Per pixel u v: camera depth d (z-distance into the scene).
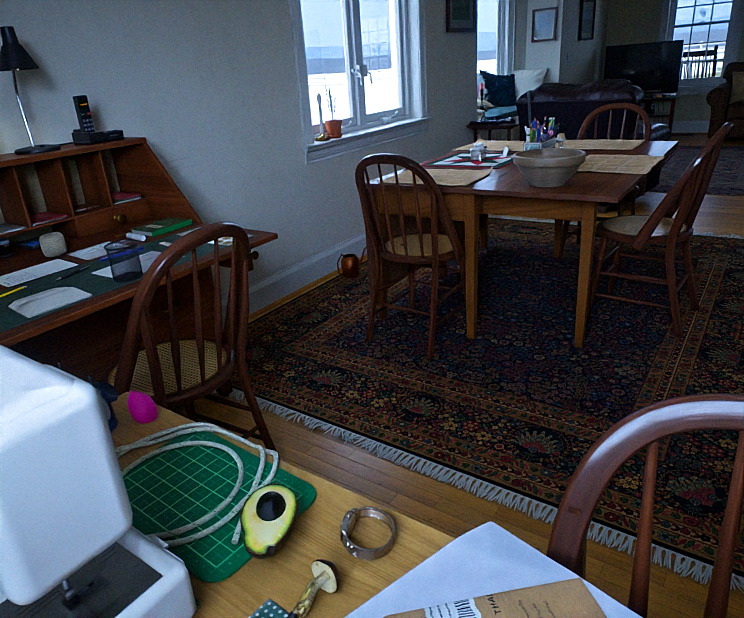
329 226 3.694
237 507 0.695
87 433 0.444
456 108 4.859
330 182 3.629
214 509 0.702
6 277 1.720
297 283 3.499
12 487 0.404
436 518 1.688
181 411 2.356
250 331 3.029
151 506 0.726
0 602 0.520
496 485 1.791
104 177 2.154
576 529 0.642
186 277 2.161
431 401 2.262
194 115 2.711
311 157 3.425
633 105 3.464
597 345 2.571
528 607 0.548
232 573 0.618
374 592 0.583
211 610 0.580
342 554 0.633
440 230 3.421
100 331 1.907
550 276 3.405
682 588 1.405
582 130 3.618
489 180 2.564
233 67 2.853
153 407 0.918
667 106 8.110
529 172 2.316
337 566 0.618
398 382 2.418
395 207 2.740
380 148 4.025
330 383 2.456
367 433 2.099
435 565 0.608
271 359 2.709
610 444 0.634
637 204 4.774
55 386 0.438
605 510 1.655
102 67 2.313
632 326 2.715
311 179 3.475
